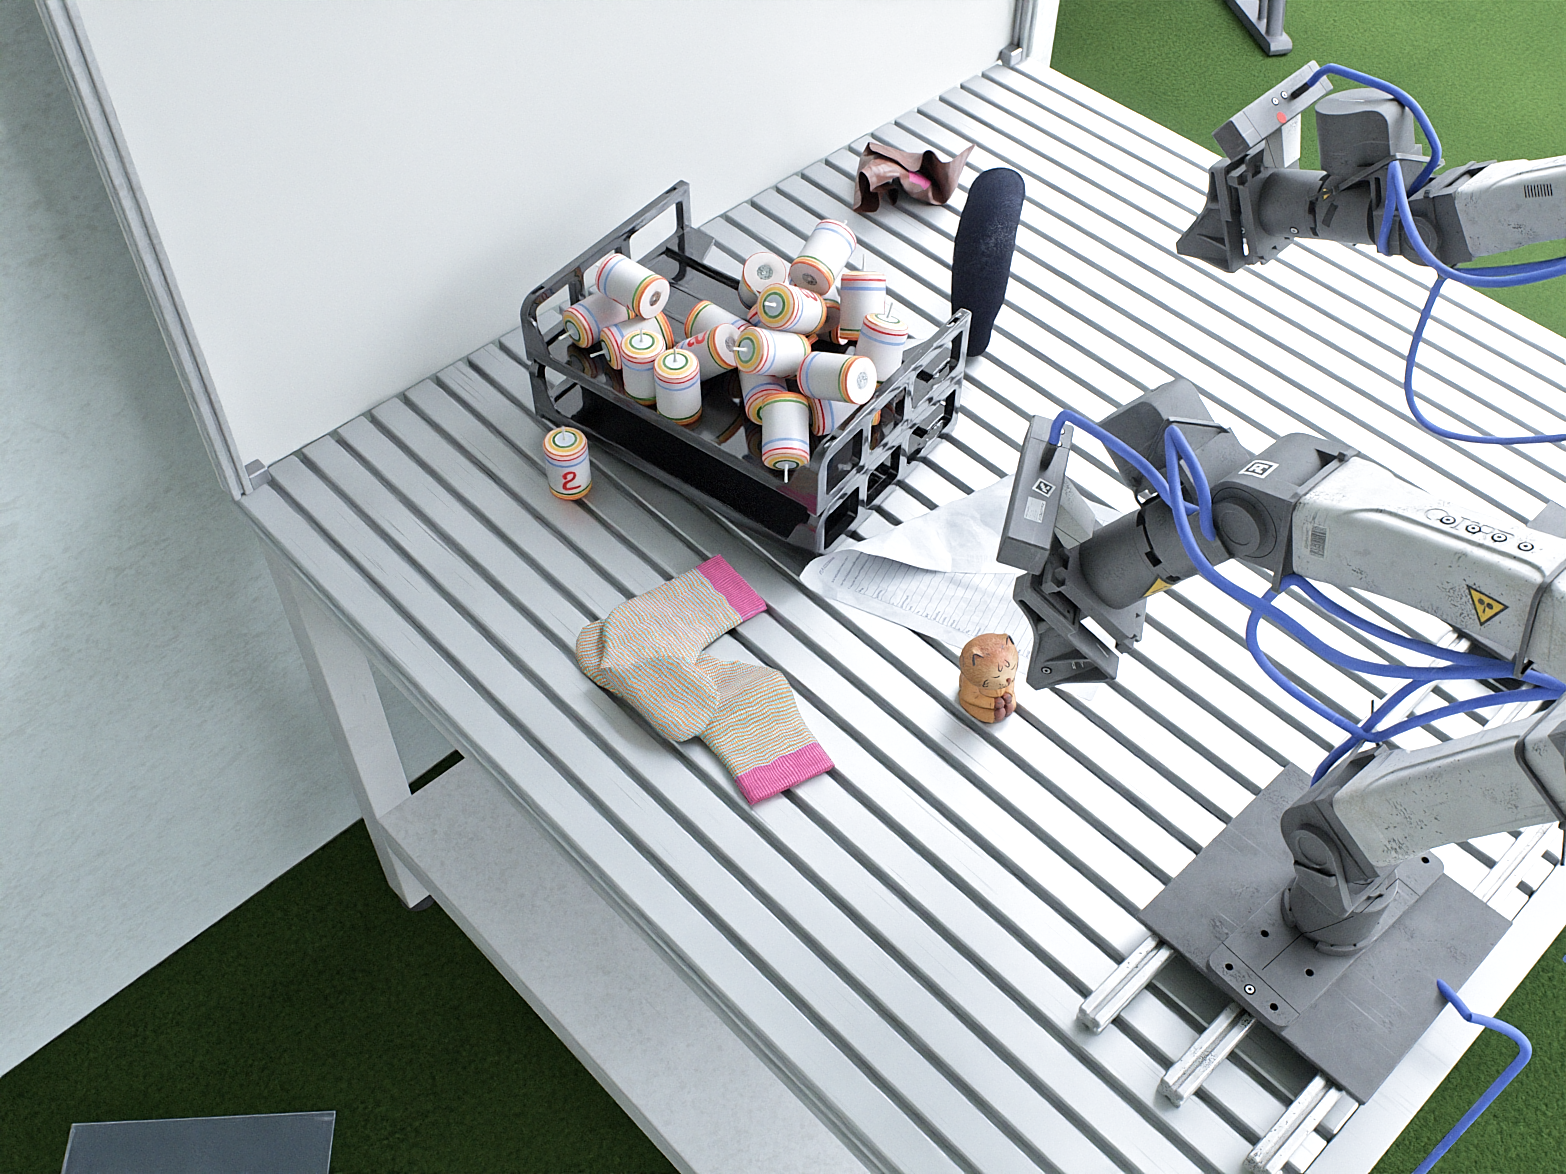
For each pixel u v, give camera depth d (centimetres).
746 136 166.2
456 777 183.5
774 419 130.5
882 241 167.7
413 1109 181.7
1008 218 147.7
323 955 194.5
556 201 151.8
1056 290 162.5
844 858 118.1
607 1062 160.7
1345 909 103.0
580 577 136.2
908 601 134.6
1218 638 132.3
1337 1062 104.9
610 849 118.4
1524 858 116.1
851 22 167.6
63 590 149.9
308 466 146.6
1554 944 196.4
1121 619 105.2
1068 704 129.1
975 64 188.5
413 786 211.0
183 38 114.6
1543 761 83.7
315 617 152.6
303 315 137.7
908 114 183.8
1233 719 126.8
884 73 176.9
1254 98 322.9
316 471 146.2
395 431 148.1
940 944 113.4
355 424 148.7
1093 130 181.9
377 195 135.9
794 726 125.1
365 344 144.8
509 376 153.2
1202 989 111.2
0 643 147.9
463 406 152.1
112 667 160.1
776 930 114.1
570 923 171.1
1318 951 109.2
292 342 138.5
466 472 144.6
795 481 129.7
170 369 144.5
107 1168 176.7
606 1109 181.9
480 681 128.9
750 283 140.4
